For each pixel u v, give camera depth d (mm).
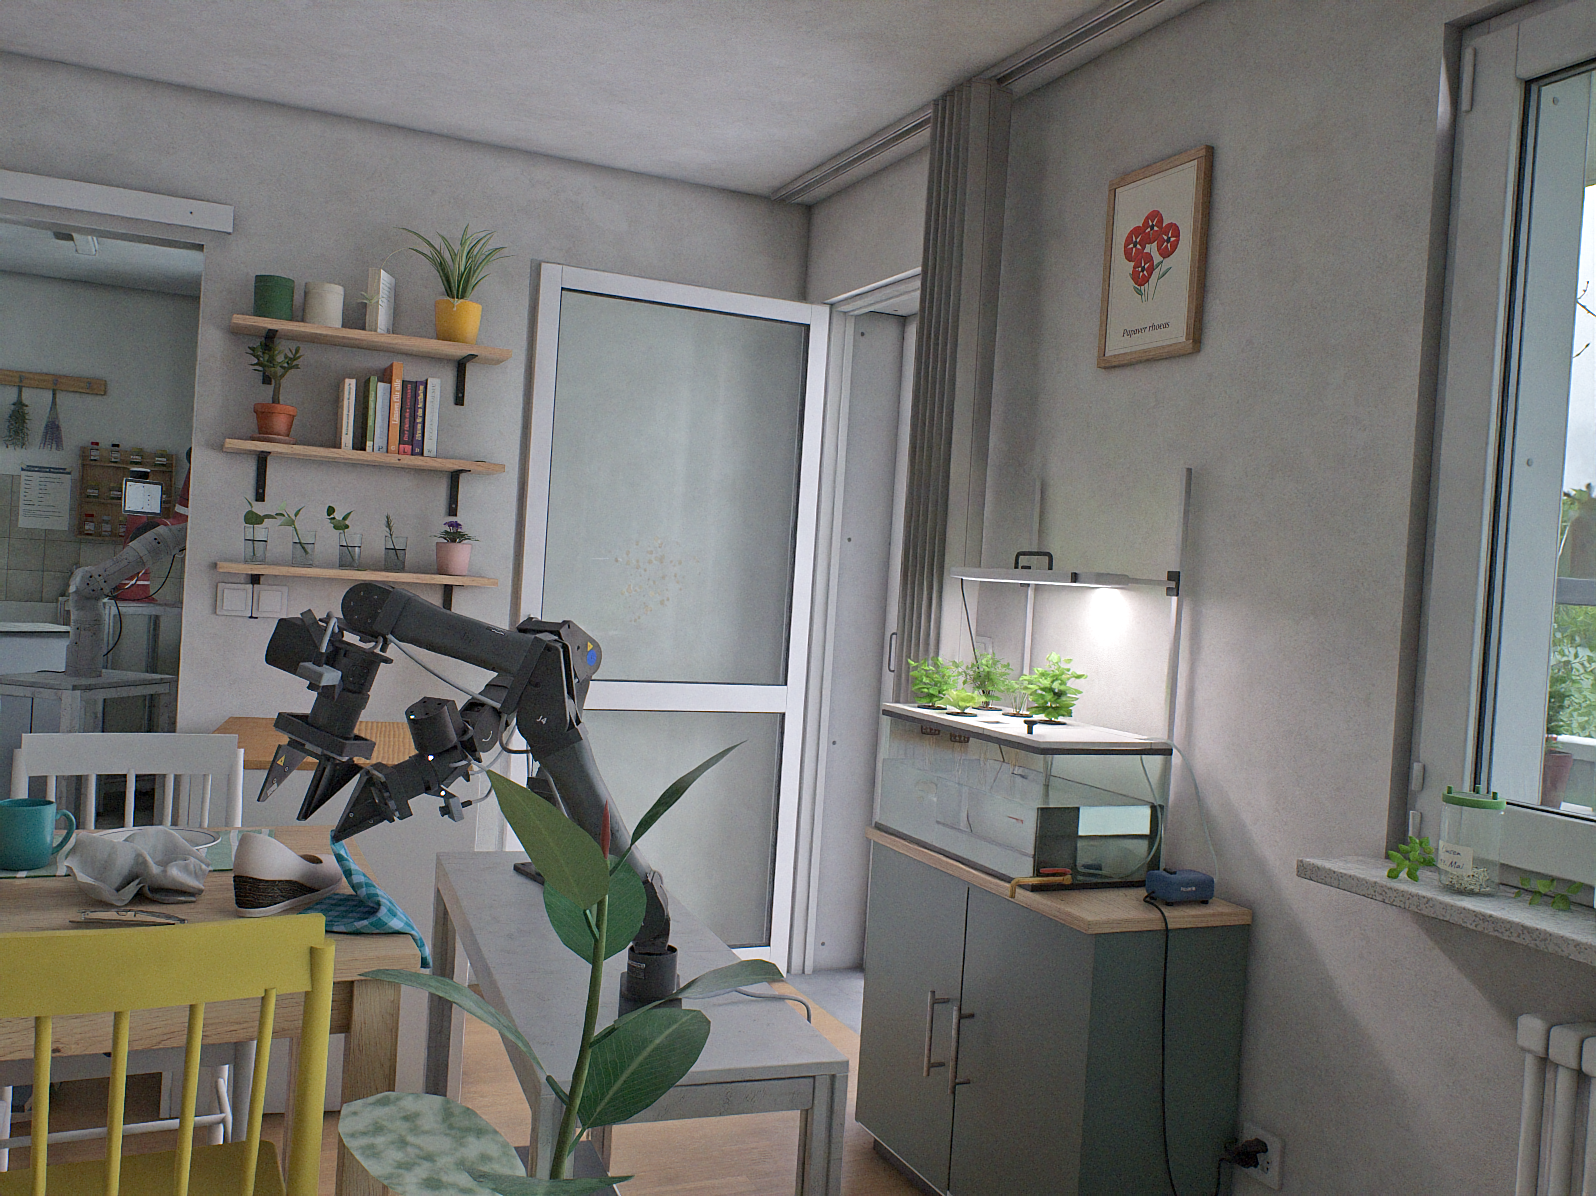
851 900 4378
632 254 4110
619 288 3903
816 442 4183
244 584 3687
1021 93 3245
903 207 3779
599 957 1113
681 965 1827
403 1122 1195
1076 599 2963
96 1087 3080
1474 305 2107
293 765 1652
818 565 4258
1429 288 2173
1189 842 2598
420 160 3841
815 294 4280
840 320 4254
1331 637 2307
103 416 6573
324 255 3745
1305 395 2389
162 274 6202
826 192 4187
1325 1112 2266
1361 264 2290
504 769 3864
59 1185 1672
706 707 4068
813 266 4304
